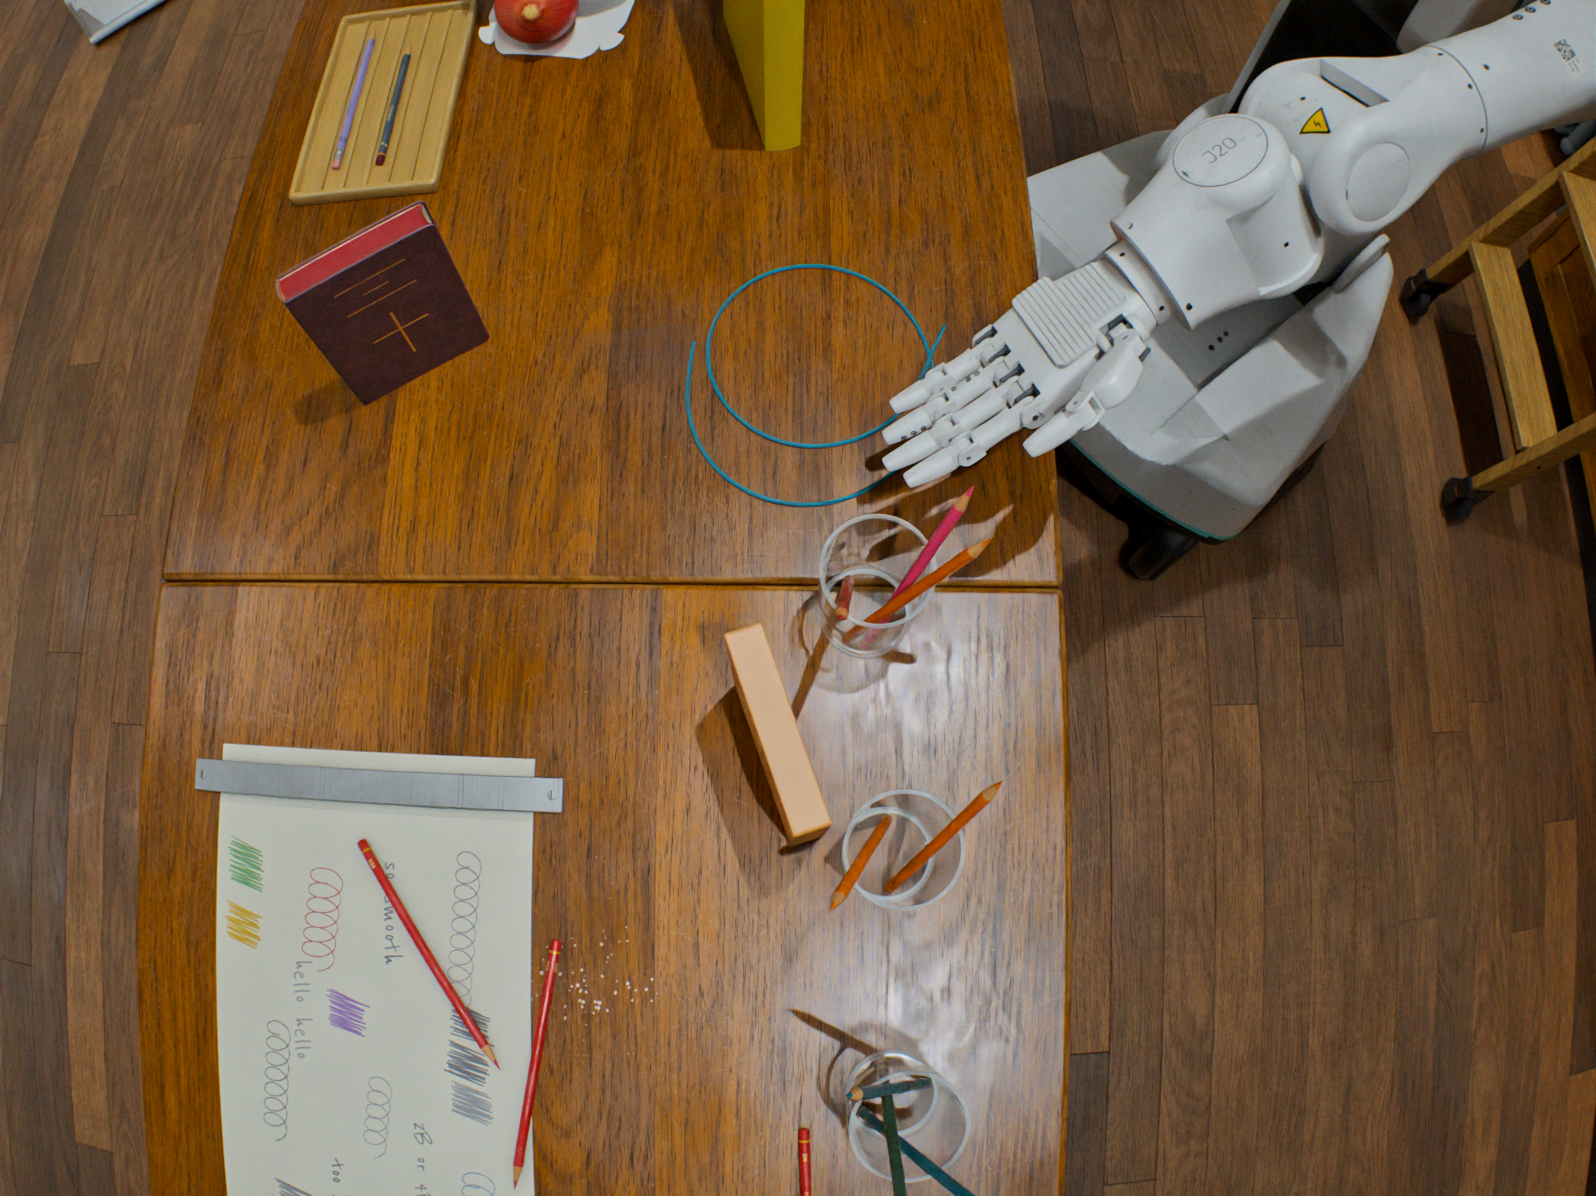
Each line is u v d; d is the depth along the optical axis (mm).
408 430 765
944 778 711
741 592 739
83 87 1941
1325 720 1626
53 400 1747
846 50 850
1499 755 1611
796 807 557
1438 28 706
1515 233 1501
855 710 721
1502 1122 1455
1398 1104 1473
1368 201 551
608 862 696
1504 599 1678
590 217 807
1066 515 1702
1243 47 1956
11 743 1592
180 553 742
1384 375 1776
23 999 1484
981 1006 675
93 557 1673
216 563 741
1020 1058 667
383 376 748
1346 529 1703
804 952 683
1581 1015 1496
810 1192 640
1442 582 1684
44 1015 1480
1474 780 1601
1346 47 827
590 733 715
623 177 817
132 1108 1450
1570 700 1634
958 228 807
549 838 699
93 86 1939
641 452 761
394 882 689
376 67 842
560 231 804
